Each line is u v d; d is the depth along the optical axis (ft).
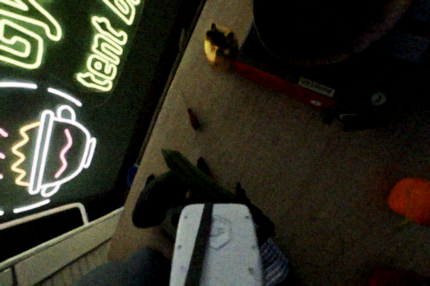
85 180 3.629
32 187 2.658
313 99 1.003
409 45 0.724
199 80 1.587
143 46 3.239
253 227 0.502
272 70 1.030
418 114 0.903
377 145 0.996
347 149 1.071
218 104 1.501
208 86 1.544
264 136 1.323
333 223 1.112
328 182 1.124
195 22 4.118
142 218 1.588
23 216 2.733
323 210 1.140
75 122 2.795
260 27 0.901
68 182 3.253
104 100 3.089
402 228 0.942
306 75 0.940
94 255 2.338
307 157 1.184
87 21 2.221
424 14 0.696
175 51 4.165
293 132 1.225
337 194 1.100
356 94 0.826
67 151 2.920
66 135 2.763
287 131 1.244
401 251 0.944
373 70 0.761
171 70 4.414
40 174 2.656
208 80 1.543
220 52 1.139
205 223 0.510
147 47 3.334
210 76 1.533
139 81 3.612
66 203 3.446
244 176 1.404
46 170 2.738
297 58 0.847
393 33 0.750
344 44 0.727
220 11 1.474
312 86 0.928
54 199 3.147
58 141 2.689
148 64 3.587
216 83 1.506
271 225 0.572
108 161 3.992
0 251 2.638
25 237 2.970
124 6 2.542
